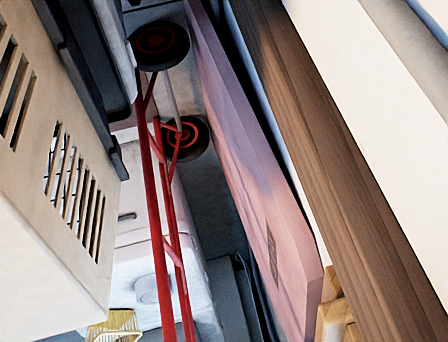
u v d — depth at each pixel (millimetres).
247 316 2280
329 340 609
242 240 2323
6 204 388
